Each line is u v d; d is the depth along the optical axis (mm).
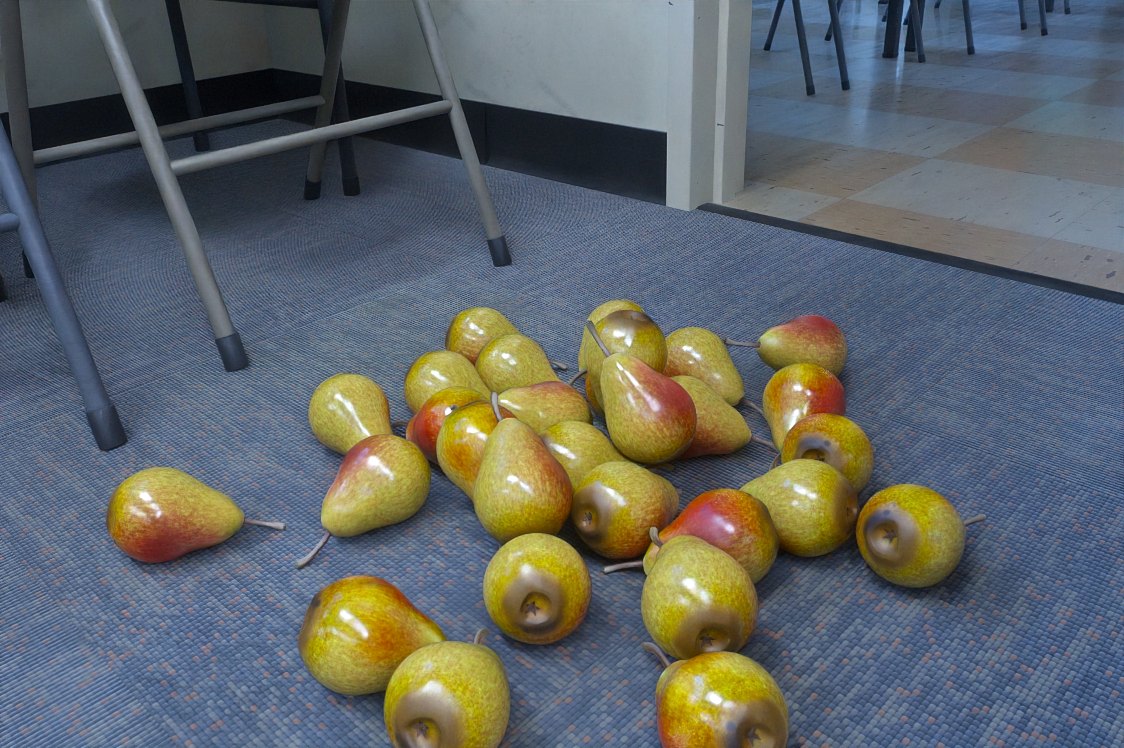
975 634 603
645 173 1465
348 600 549
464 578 672
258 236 1386
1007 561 667
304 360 1003
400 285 1189
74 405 930
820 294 1114
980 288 1113
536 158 1623
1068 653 585
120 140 1216
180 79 1977
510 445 659
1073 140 1721
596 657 598
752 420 856
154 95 1945
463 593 657
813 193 1480
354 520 689
